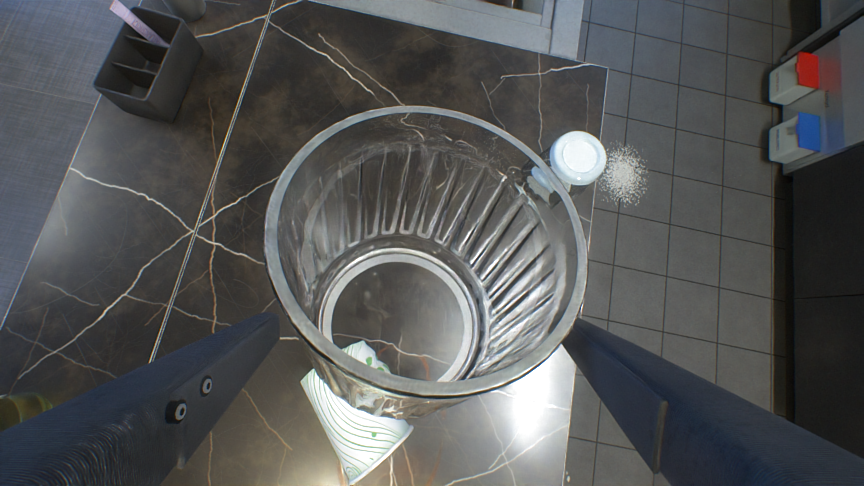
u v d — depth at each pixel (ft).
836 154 4.508
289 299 0.270
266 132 1.666
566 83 1.821
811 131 4.727
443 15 1.927
